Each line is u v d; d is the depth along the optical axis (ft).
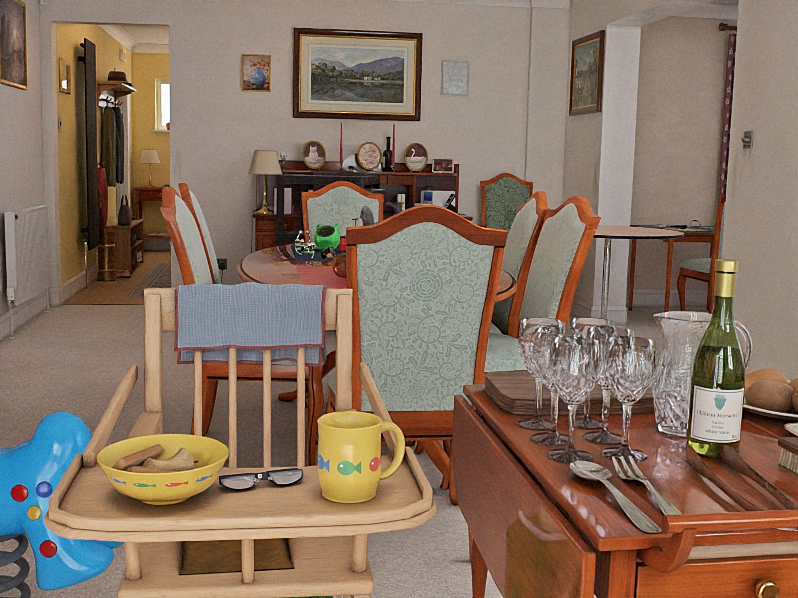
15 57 20.131
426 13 23.867
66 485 3.806
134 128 37.326
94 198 27.133
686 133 25.368
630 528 3.670
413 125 24.247
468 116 24.422
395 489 3.959
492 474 4.987
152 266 32.457
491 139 24.603
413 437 8.920
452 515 10.251
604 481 4.075
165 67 37.152
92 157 26.768
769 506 3.935
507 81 24.435
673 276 25.930
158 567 4.564
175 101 23.282
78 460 4.097
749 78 15.277
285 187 23.833
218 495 3.835
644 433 4.987
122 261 30.152
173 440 4.028
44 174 23.077
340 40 23.608
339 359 5.390
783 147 14.278
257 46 23.376
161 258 35.034
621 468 4.401
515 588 4.526
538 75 24.350
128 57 36.129
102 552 6.932
